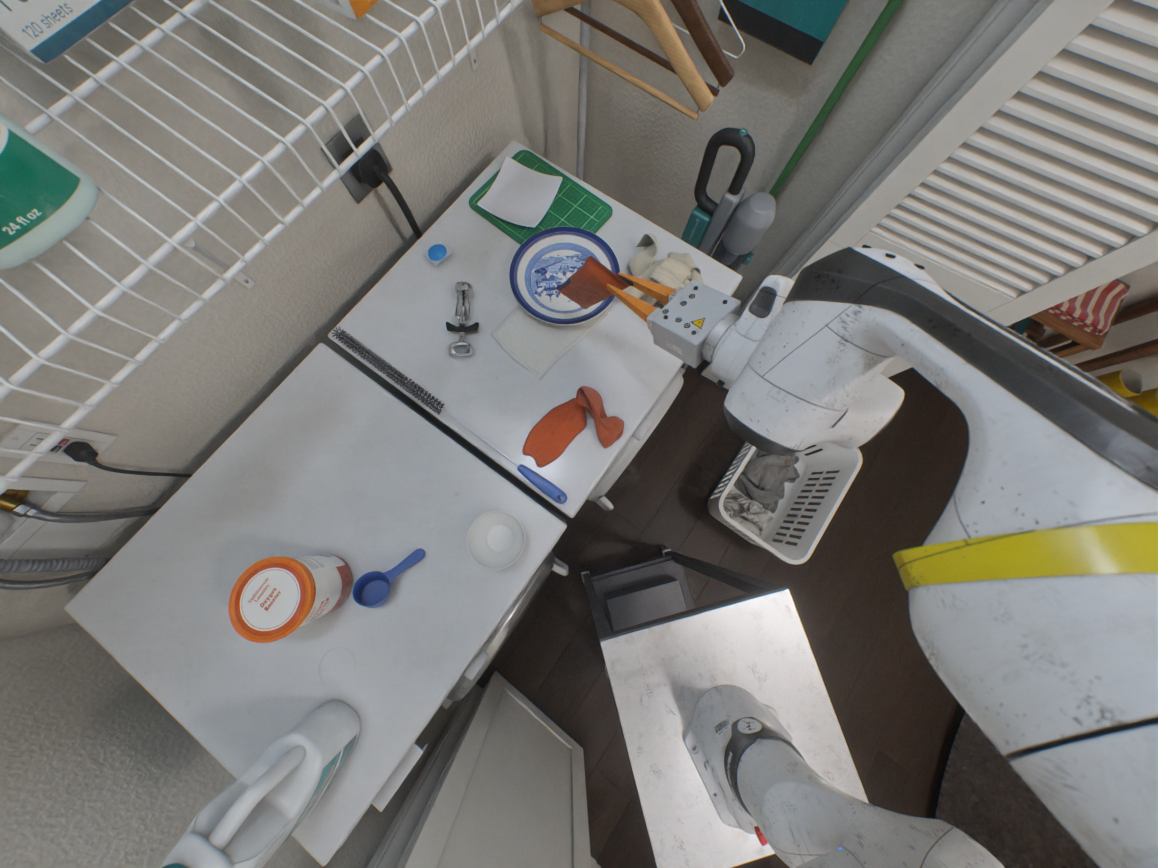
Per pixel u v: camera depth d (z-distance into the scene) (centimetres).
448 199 98.1
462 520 69.8
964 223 75.9
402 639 65.3
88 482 67.9
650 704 67.7
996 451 17.7
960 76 68.2
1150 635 12.9
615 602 128.0
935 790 143.2
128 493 74.9
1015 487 16.7
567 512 70.2
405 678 63.9
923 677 151.6
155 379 66.8
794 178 103.5
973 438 19.0
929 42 71.3
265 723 62.5
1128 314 142.8
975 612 16.5
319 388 75.6
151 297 59.6
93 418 62.8
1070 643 14.0
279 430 73.7
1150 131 55.3
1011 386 18.0
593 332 78.3
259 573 55.7
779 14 74.9
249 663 64.5
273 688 63.7
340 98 32.4
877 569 160.8
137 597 66.9
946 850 34.6
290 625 54.2
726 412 35.8
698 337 44.0
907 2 69.2
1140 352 130.8
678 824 63.7
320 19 56.8
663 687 68.3
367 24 61.9
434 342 77.8
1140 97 53.4
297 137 31.5
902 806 142.1
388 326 78.7
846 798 41.9
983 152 66.4
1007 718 15.2
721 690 67.1
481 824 85.7
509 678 151.6
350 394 75.3
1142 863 12.2
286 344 84.0
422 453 72.6
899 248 85.4
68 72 42.2
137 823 62.2
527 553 68.4
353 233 81.5
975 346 19.6
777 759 50.0
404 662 64.5
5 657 69.8
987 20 62.3
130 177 50.4
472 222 84.4
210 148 55.1
